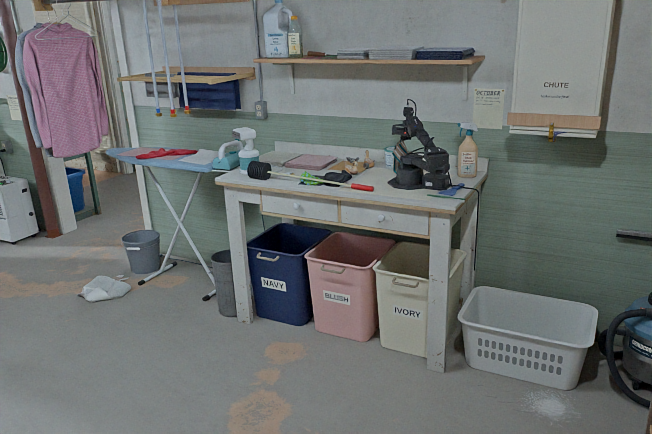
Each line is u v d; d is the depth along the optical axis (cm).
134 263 398.3
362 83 315.4
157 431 249.1
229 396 270.0
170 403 266.7
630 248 278.9
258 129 357.4
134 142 409.1
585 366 281.9
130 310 352.7
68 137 335.5
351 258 339.3
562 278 299.2
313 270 306.5
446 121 300.6
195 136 382.8
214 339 317.8
